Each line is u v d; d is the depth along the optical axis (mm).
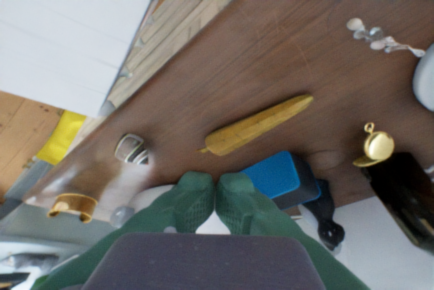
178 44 345
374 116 285
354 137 314
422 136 316
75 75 219
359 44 215
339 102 267
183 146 318
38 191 398
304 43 212
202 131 296
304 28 202
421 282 377
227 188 135
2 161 1626
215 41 209
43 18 182
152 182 387
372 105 271
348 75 240
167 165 351
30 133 1425
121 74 503
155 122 282
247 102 262
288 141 316
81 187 392
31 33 190
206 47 213
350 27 196
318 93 256
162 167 355
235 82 242
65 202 393
